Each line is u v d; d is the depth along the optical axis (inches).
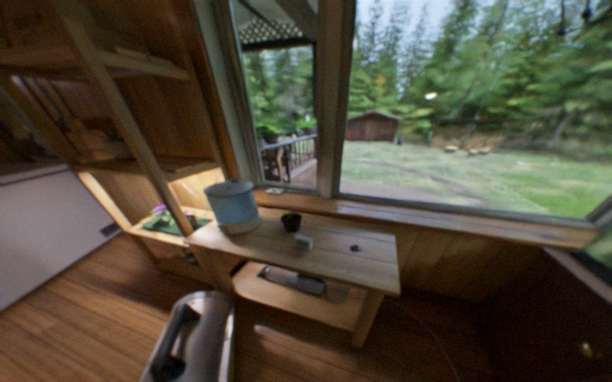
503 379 26.85
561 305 21.82
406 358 31.74
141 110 36.50
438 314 38.82
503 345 28.35
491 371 30.13
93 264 51.98
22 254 41.97
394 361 31.35
